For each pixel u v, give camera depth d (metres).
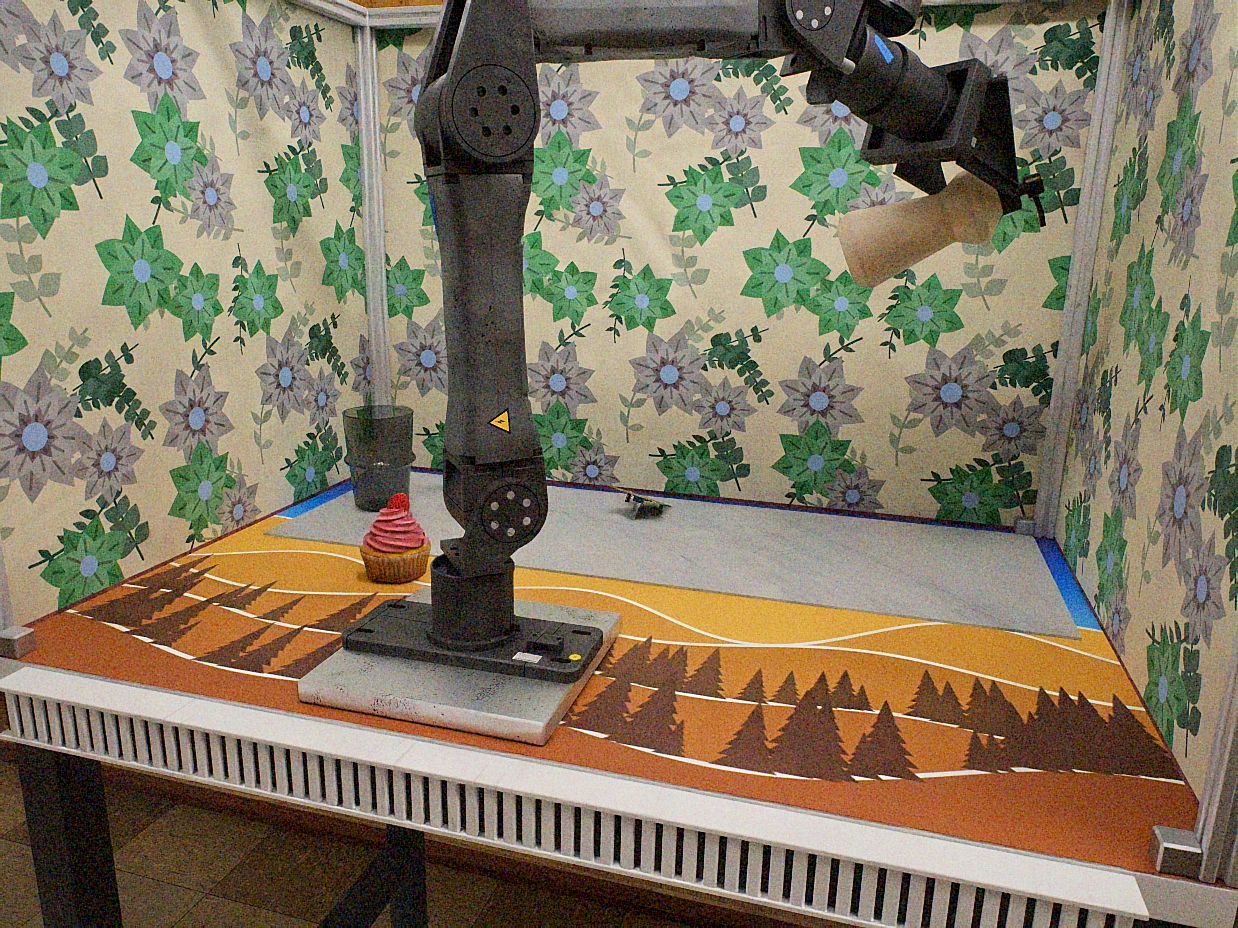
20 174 0.697
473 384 0.617
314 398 1.090
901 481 1.063
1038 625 0.780
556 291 1.126
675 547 0.952
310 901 1.531
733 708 0.639
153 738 0.624
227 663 0.688
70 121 0.735
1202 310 0.609
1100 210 0.924
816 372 1.060
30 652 0.699
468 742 0.590
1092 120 0.918
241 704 0.634
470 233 0.590
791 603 0.822
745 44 0.641
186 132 0.856
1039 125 0.938
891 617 0.797
